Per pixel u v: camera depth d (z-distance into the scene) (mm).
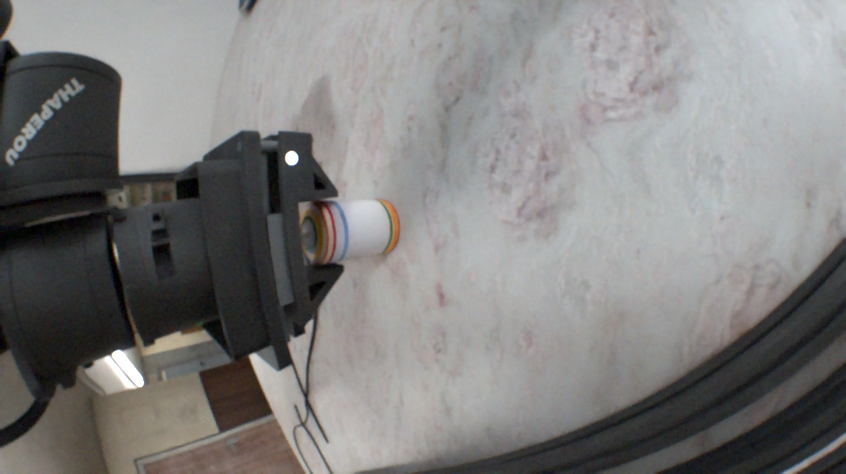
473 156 153
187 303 83
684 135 84
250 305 103
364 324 242
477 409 170
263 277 105
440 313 182
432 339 189
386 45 188
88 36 309
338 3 228
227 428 2051
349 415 294
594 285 118
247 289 102
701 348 85
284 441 2330
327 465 395
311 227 161
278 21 347
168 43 514
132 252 66
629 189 103
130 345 68
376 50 196
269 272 107
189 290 83
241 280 100
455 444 187
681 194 88
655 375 99
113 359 2240
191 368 4399
